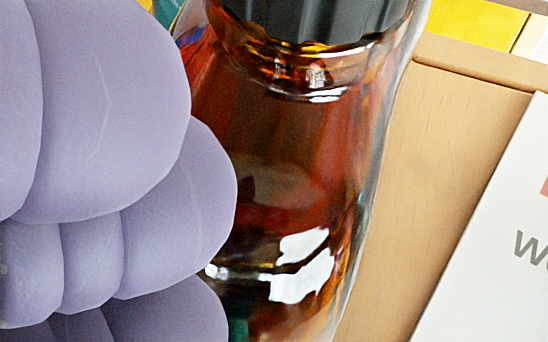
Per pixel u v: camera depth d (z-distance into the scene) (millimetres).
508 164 342
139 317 70
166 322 70
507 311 314
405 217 332
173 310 71
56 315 69
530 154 345
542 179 340
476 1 711
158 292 72
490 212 332
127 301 70
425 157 345
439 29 750
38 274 55
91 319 69
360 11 117
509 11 711
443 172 343
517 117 357
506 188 337
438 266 324
